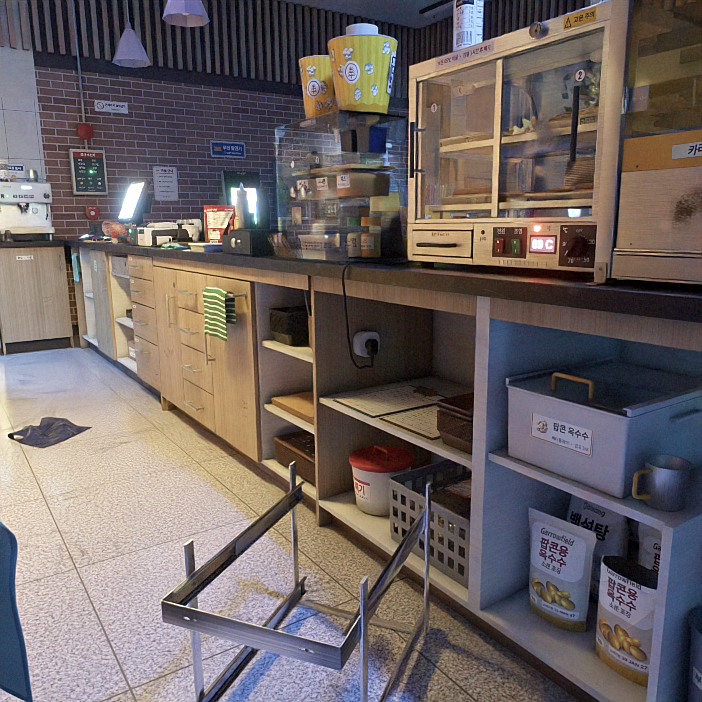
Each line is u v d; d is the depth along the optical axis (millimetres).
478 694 1371
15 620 555
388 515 1996
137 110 5928
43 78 5456
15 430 3185
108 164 5862
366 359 2131
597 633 1337
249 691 1387
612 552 1475
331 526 2138
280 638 1059
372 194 1829
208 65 6191
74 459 2780
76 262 4986
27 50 5357
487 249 1461
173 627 1611
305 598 1729
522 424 1354
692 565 1128
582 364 1496
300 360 2500
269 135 6710
